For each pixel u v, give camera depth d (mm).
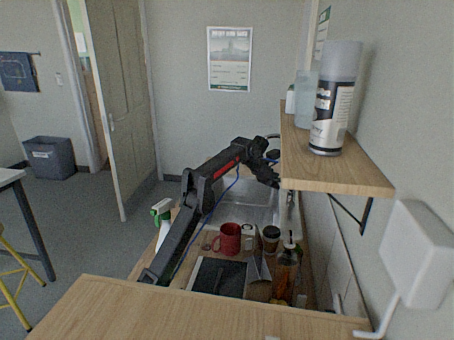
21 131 3429
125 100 2427
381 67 473
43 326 366
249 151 845
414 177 335
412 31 373
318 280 782
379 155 450
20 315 1513
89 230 2425
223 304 404
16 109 3298
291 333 364
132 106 2553
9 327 1582
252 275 857
